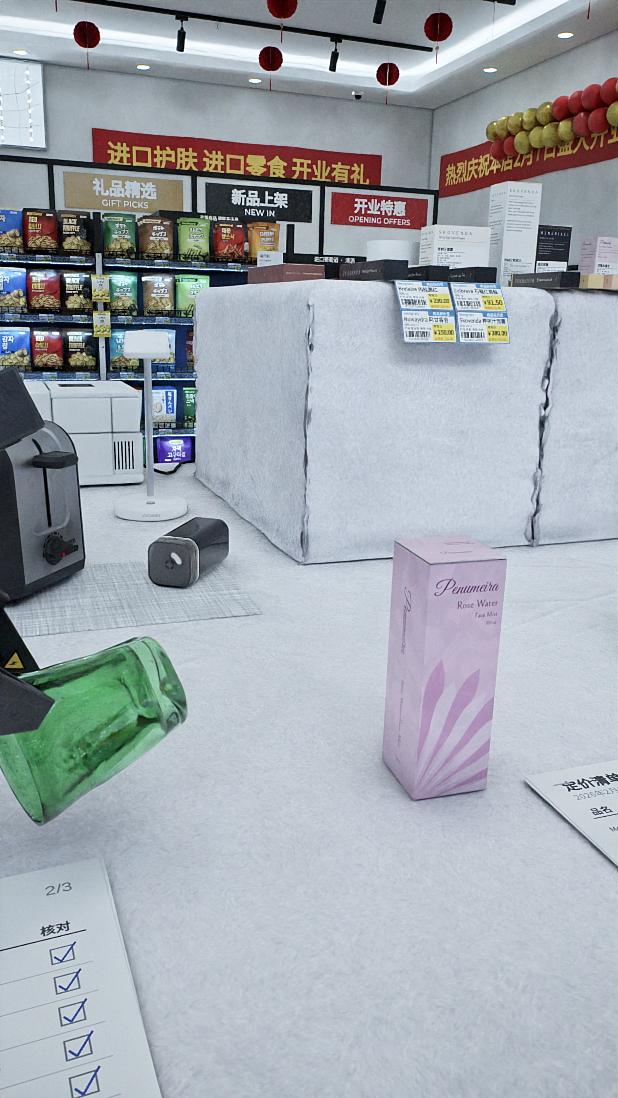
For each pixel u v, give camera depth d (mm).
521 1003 378
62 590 907
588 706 670
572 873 468
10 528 823
